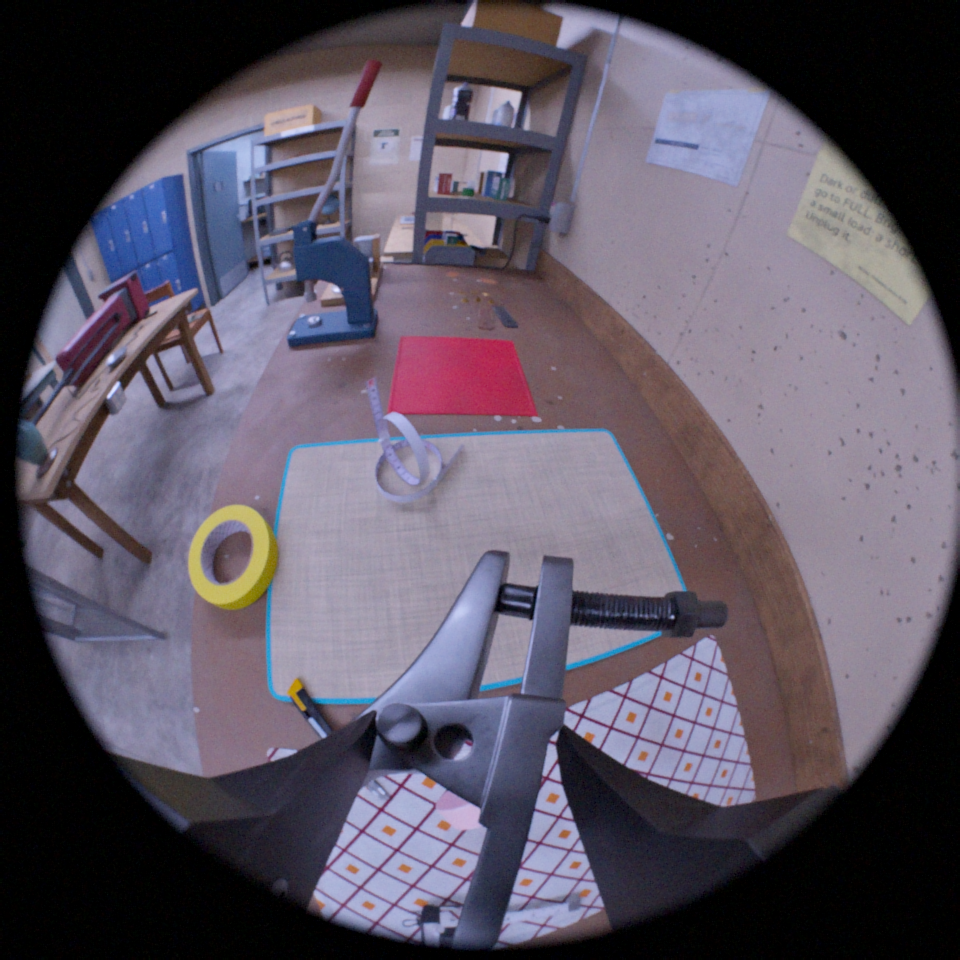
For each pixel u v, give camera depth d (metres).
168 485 1.150
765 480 0.351
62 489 0.349
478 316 0.682
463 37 0.259
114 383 0.604
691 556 0.379
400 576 0.310
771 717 0.226
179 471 1.218
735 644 0.301
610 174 0.520
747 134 0.161
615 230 0.581
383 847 0.129
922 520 0.100
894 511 0.140
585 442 0.474
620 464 0.458
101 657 0.472
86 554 0.698
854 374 0.184
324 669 0.237
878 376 0.149
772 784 0.153
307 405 0.439
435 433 0.441
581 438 0.478
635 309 0.591
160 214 1.051
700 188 0.315
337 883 0.083
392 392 0.479
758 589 0.336
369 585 0.298
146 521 0.991
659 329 0.535
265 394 0.442
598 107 0.425
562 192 0.751
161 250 1.353
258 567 0.259
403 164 1.983
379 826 0.146
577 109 0.503
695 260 0.399
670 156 0.332
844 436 0.215
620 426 0.519
